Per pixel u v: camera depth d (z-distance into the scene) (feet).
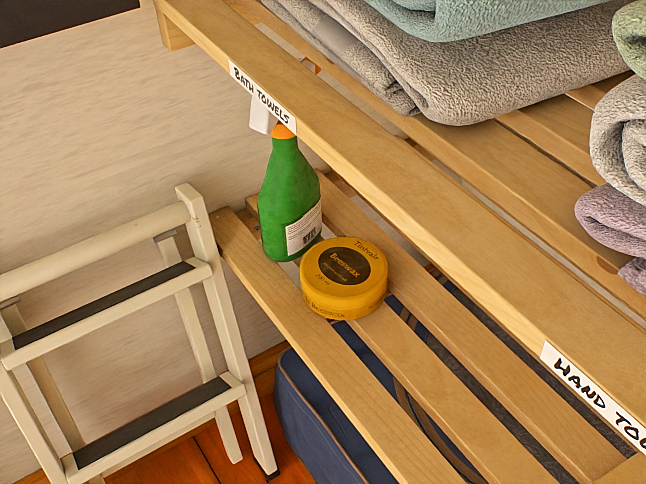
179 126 2.588
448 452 2.889
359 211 2.893
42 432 2.679
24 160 2.324
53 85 2.230
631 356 1.141
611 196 1.241
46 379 2.753
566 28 1.645
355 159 1.538
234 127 2.734
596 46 1.646
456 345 2.388
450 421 2.179
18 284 2.386
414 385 2.277
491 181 1.490
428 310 2.502
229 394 3.023
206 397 3.026
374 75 1.654
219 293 2.817
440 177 1.485
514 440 2.126
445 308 2.507
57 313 2.784
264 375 3.777
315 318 2.491
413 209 1.415
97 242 2.493
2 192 2.348
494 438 2.132
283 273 2.654
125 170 2.569
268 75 1.802
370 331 2.442
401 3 1.437
